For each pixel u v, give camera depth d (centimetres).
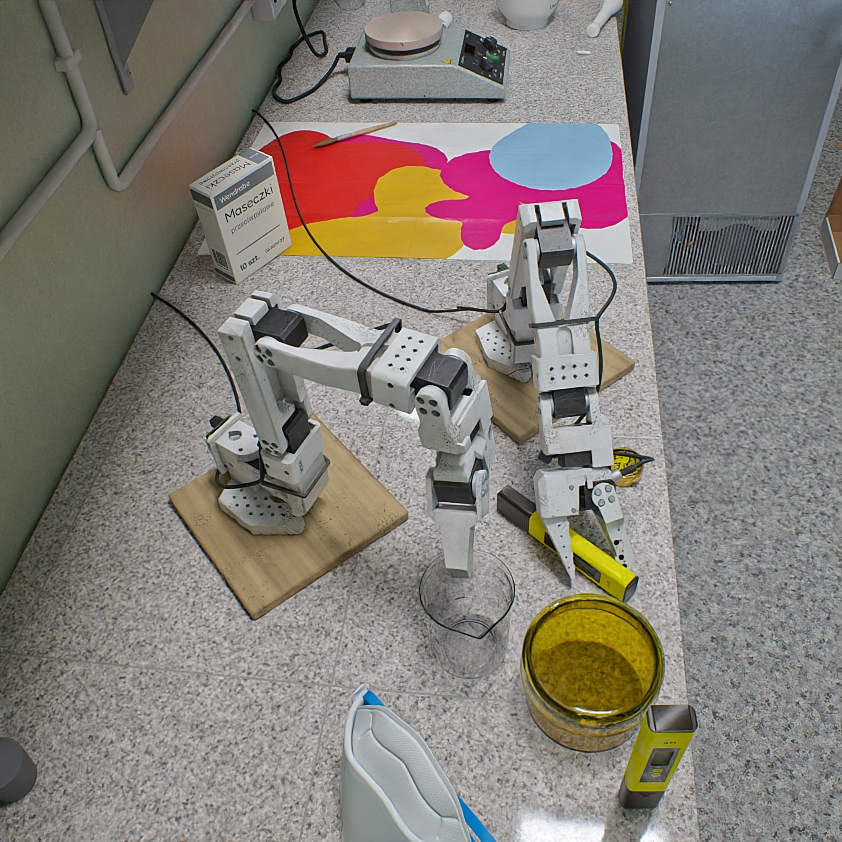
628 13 221.6
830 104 199.1
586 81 142.8
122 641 73.2
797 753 149.1
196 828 61.9
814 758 148.2
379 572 76.8
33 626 74.7
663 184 218.4
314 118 138.9
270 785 63.8
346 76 149.5
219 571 77.8
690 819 60.3
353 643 71.9
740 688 158.4
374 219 116.5
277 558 76.8
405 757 53.4
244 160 102.3
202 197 99.0
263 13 138.9
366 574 76.7
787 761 148.2
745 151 209.9
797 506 186.8
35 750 66.7
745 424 204.7
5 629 74.6
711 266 237.1
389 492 81.6
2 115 75.4
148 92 104.0
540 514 72.6
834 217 253.7
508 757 64.3
